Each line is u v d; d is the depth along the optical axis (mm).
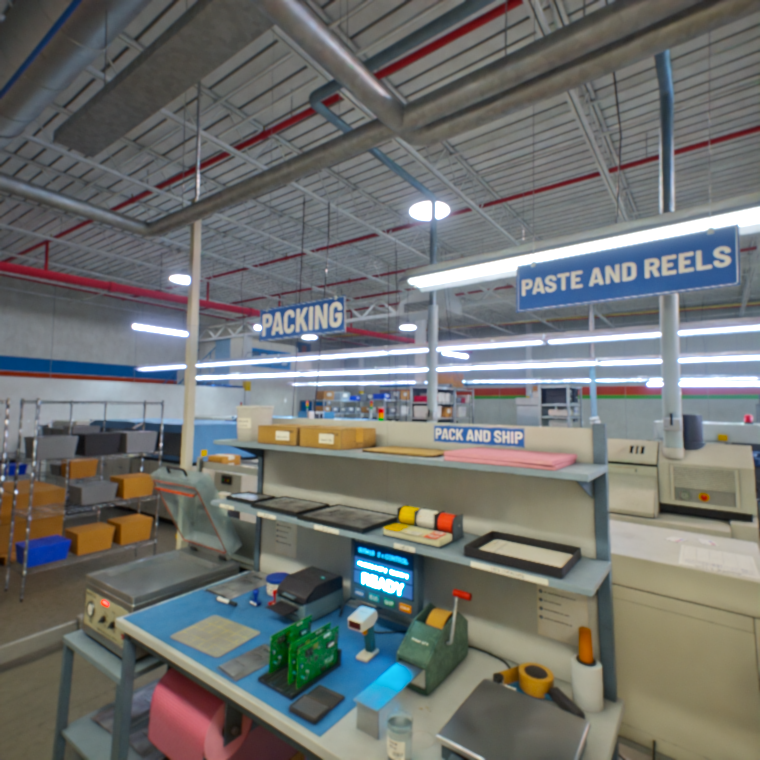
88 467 6502
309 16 1400
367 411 18095
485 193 7726
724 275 1441
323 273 12410
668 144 3509
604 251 1649
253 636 1846
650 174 7127
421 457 1665
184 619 1998
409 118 1820
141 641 1876
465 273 3004
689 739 1487
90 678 3104
